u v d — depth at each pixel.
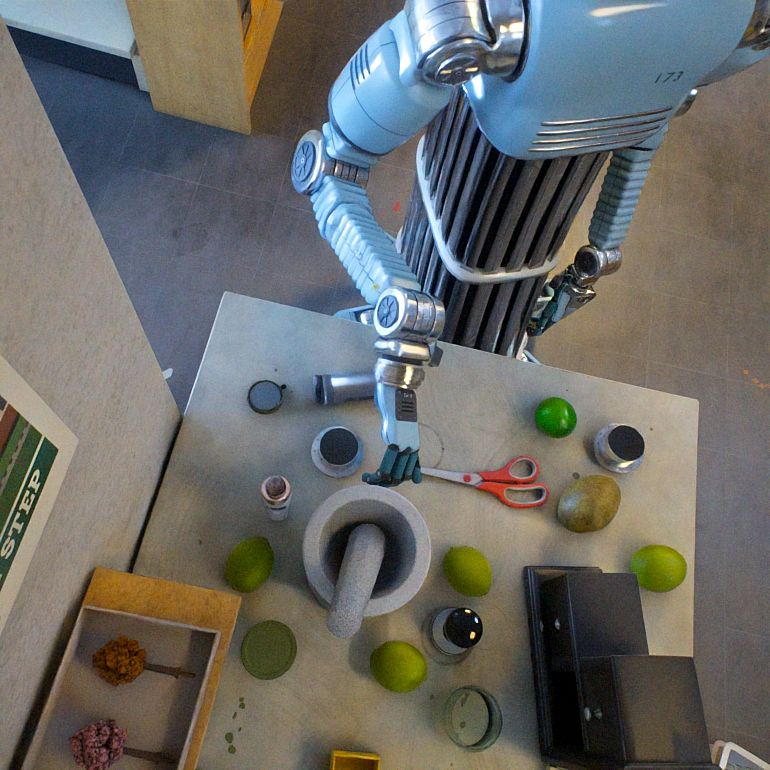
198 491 1.000
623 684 0.770
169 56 1.975
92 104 2.160
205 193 2.101
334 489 1.023
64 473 0.661
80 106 2.153
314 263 2.063
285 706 0.919
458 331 1.566
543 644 0.962
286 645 0.871
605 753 0.798
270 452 1.031
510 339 1.591
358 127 0.975
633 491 1.075
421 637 0.966
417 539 0.860
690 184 2.321
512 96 0.943
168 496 0.993
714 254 2.236
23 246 0.501
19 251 0.498
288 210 2.115
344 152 1.023
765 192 2.342
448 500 1.037
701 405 2.046
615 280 2.162
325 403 1.044
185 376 1.897
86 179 2.070
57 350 0.590
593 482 1.006
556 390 1.119
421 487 1.039
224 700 0.913
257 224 2.086
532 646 0.970
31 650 0.695
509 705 0.950
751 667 1.806
